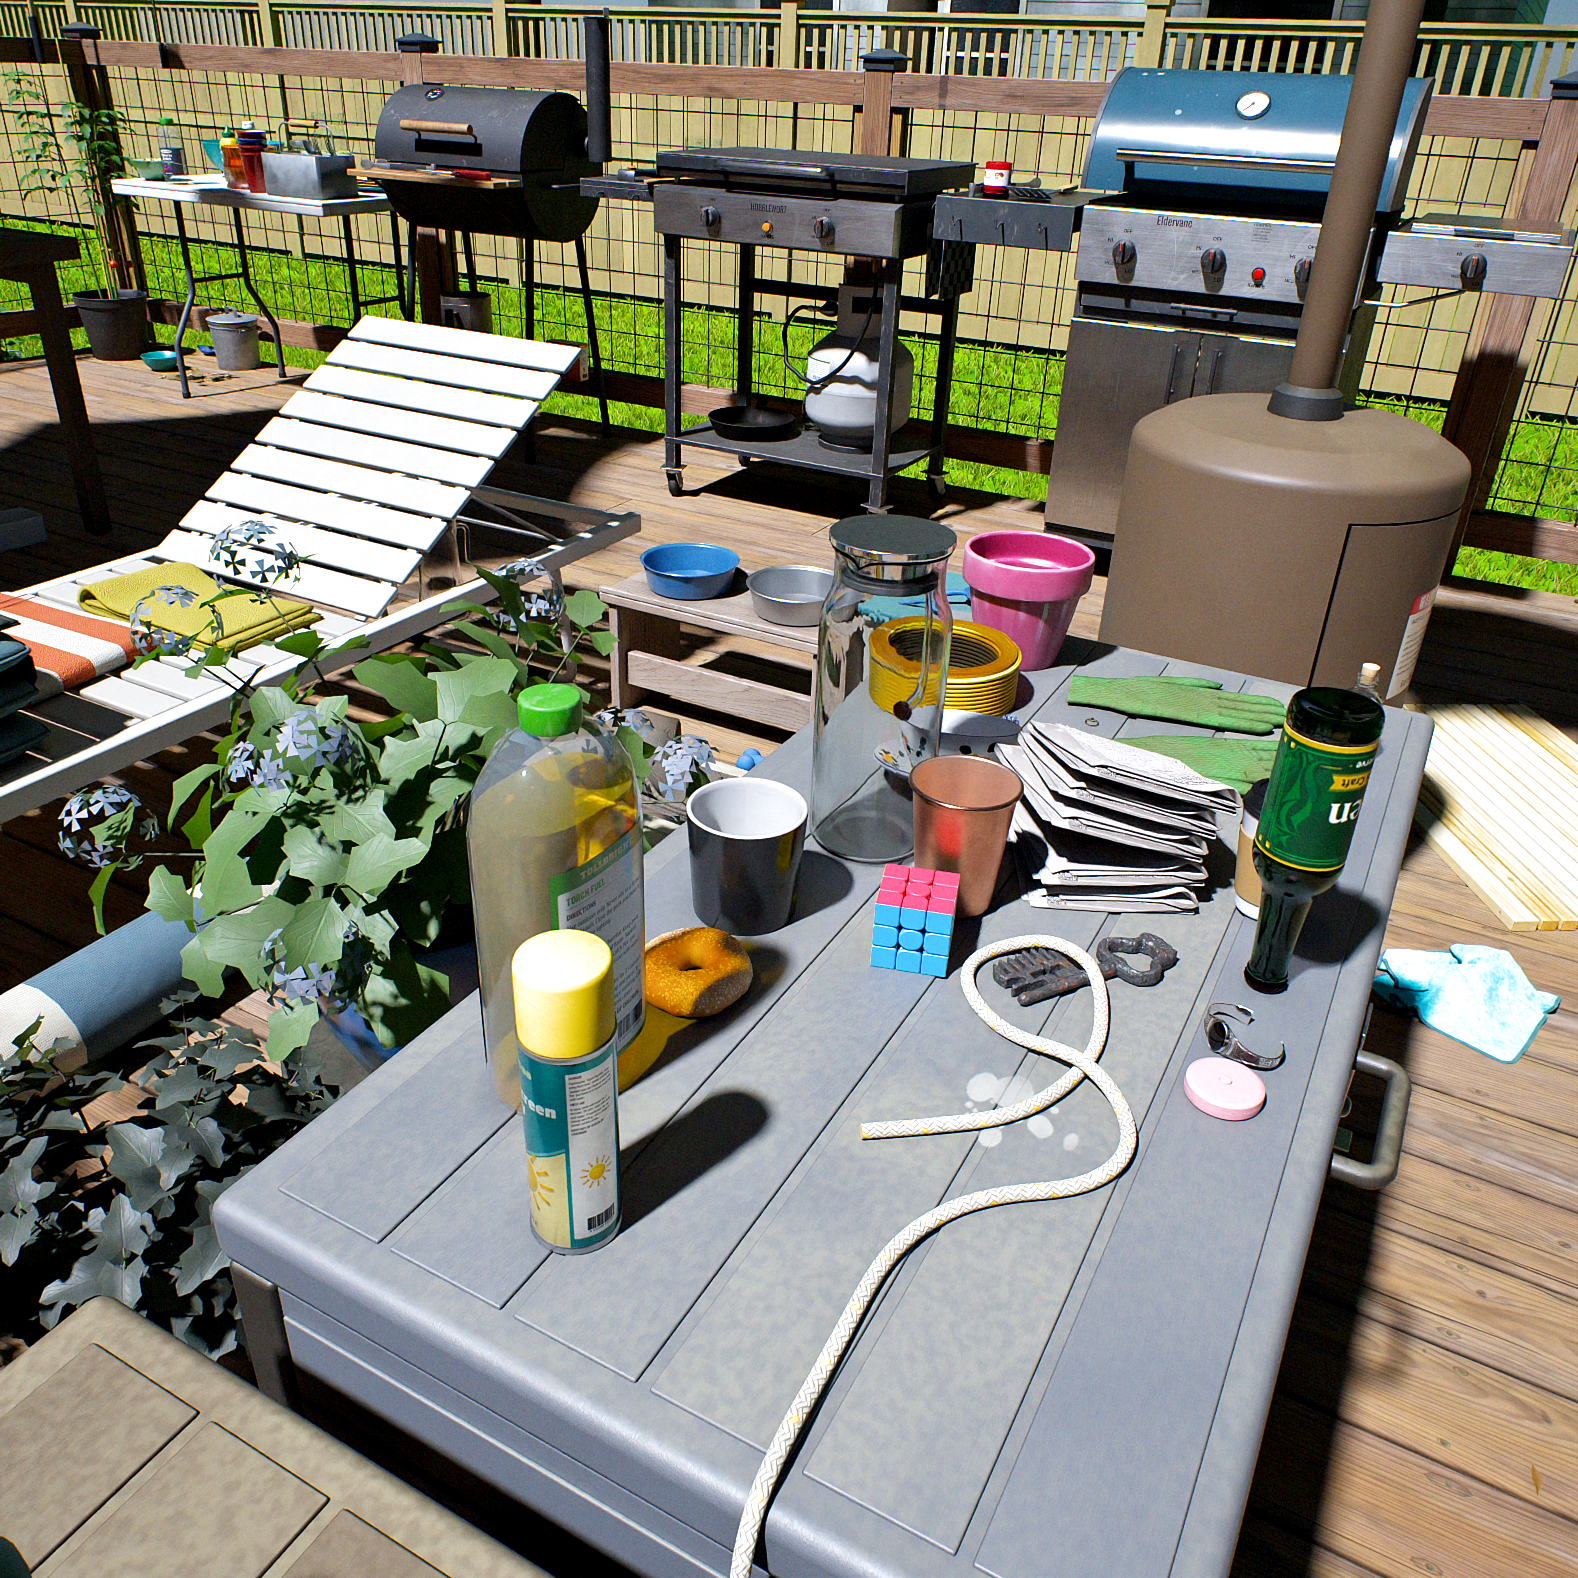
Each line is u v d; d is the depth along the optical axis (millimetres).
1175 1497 610
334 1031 1498
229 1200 751
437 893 1343
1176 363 3089
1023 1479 615
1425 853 2271
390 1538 583
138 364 5335
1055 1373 666
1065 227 3088
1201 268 2960
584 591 1478
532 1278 710
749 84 3987
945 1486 611
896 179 3219
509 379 2436
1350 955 1001
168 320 5658
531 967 645
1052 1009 928
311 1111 1243
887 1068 865
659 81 4124
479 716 1246
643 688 2692
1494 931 2066
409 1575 567
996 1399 652
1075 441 3282
